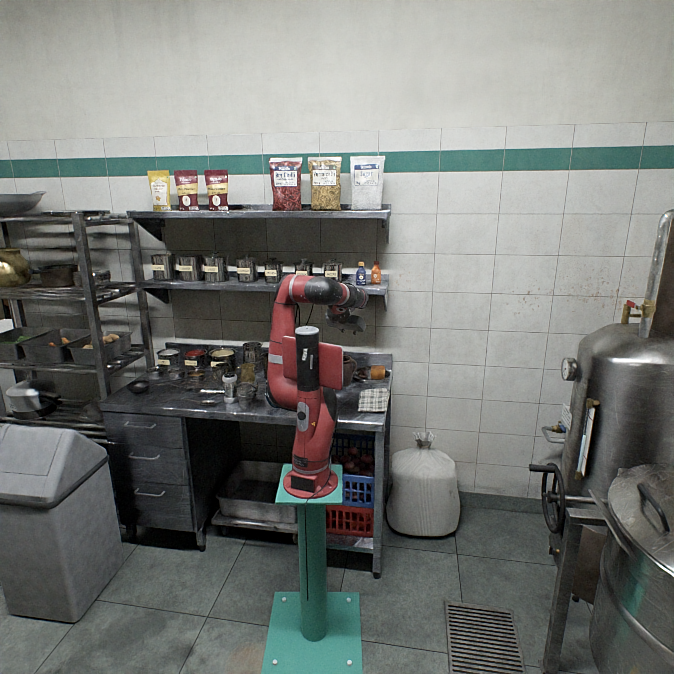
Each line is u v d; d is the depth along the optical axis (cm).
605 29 199.3
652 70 200.5
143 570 229.4
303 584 183.9
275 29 220.9
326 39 218.5
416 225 234.8
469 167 223.1
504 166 220.4
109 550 220.1
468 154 221.6
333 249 245.4
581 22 200.0
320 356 159.9
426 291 243.3
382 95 221.1
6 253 245.5
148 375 244.9
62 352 243.8
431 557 236.5
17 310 282.0
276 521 242.9
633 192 214.3
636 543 110.5
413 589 217.4
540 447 256.9
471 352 248.4
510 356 245.4
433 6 207.5
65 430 193.4
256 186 242.9
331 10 214.7
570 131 211.7
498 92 212.6
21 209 238.7
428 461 242.3
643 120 206.2
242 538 250.4
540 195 221.3
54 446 190.2
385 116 223.5
